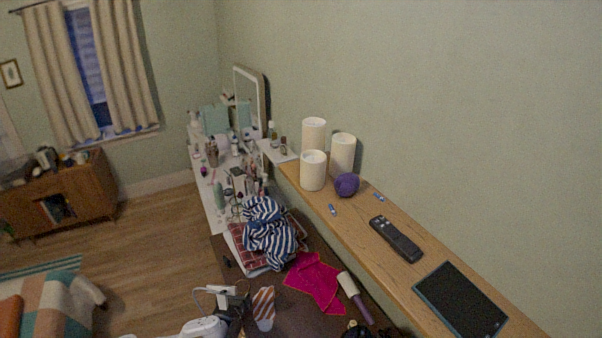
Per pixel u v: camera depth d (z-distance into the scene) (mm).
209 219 1329
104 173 2045
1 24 1122
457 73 406
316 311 789
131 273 1698
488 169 393
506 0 276
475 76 374
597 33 175
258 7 1159
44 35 1349
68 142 1779
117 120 1978
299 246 989
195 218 2322
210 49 2250
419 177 561
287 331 722
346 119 772
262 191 1278
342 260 1019
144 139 2330
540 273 308
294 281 899
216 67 2370
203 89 2414
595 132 210
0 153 1504
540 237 308
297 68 968
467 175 439
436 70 447
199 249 1997
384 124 628
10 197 1421
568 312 251
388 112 604
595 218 220
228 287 633
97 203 1934
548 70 255
